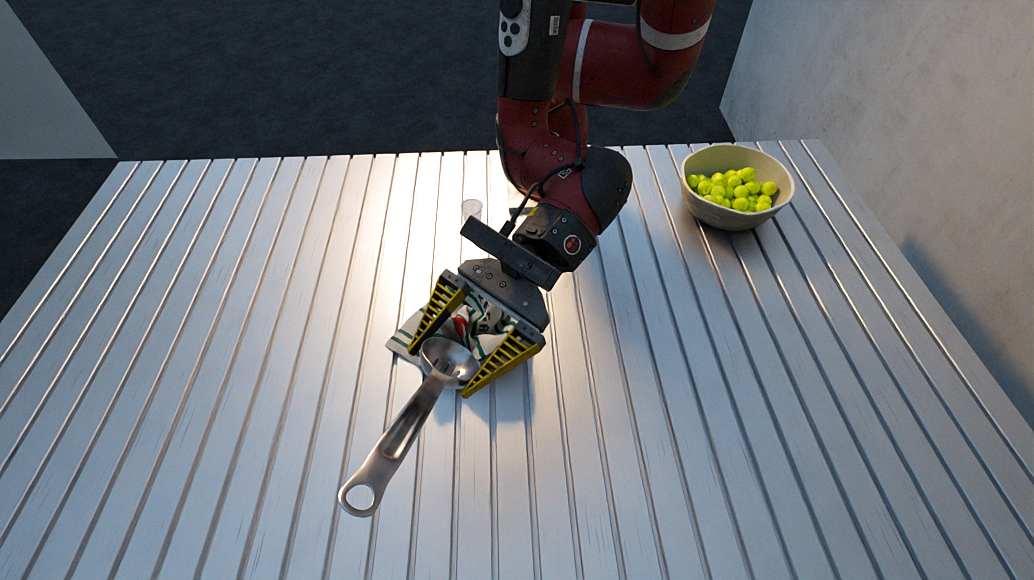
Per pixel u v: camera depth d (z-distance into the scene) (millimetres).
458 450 830
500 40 673
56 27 3775
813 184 1231
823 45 1854
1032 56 1130
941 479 787
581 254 620
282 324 977
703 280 1042
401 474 794
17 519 758
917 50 1437
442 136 2905
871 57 1614
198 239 1123
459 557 720
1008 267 1191
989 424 843
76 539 740
